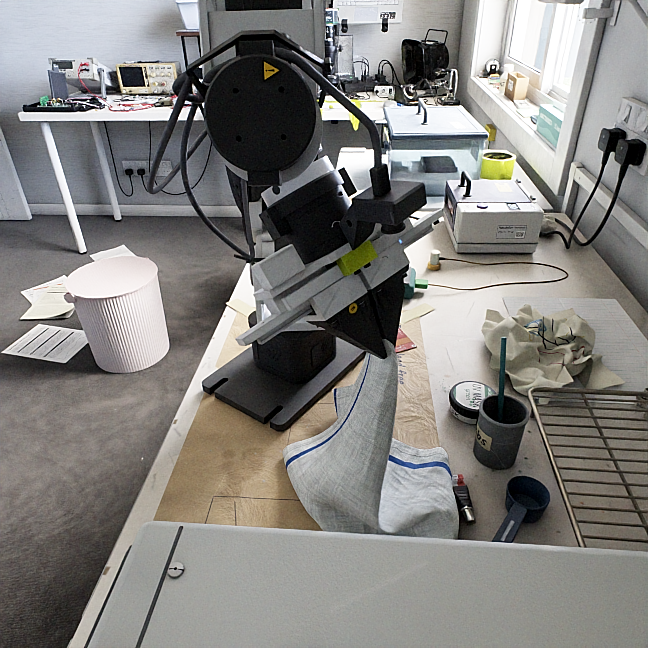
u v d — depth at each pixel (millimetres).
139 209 3220
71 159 3093
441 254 920
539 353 658
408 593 157
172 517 470
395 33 2589
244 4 341
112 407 1749
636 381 617
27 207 3176
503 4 2018
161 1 2600
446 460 495
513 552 168
